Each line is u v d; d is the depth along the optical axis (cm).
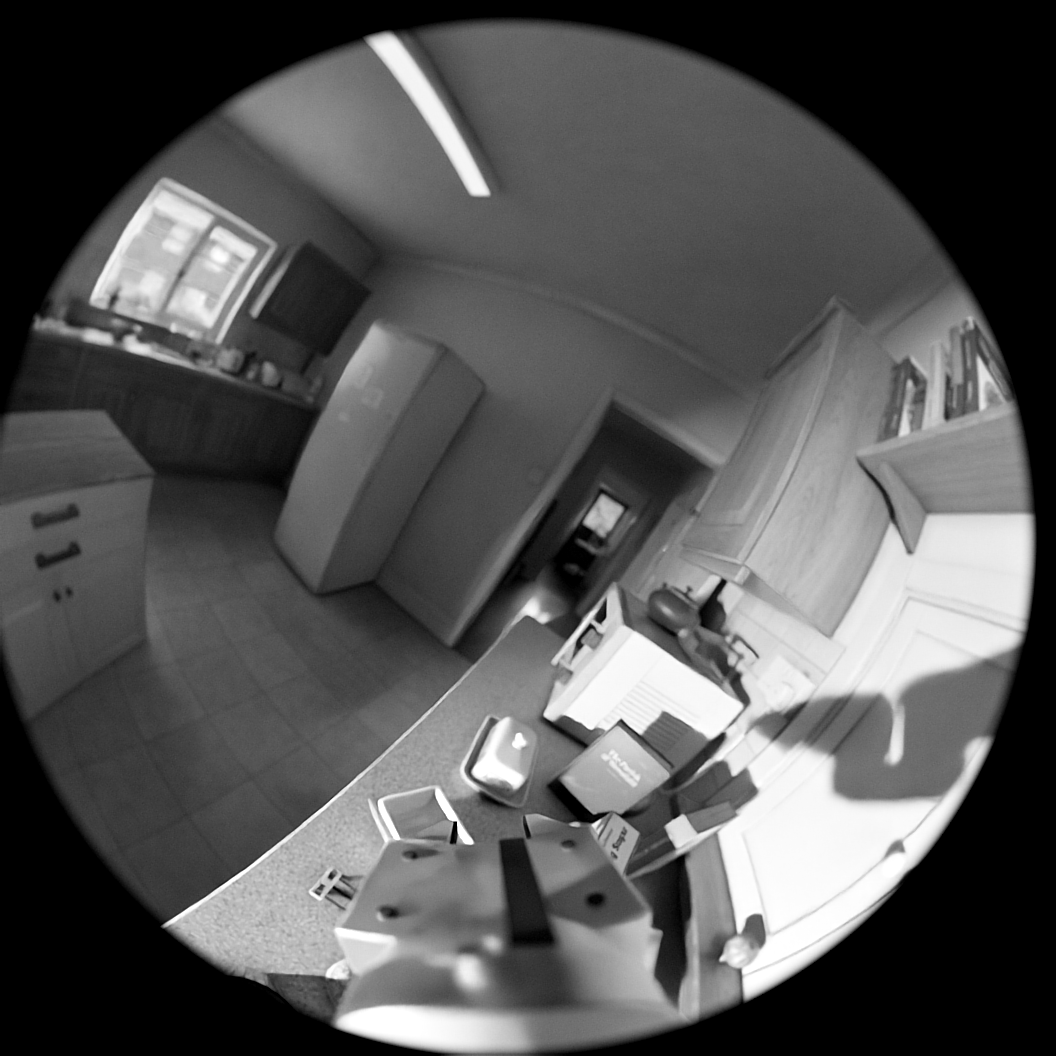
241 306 163.2
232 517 183.3
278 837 55.1
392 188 119.4
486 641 258.0
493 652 78.1
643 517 432.2
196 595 113.0
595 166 67.9
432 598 225.6
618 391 181.1
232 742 73.6
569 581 633.3
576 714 59.7
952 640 13.9
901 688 20.8
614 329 180.7
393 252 218.8
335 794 83.9
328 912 12.6
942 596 18.1
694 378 168.0
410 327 225.4
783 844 22.2
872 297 41.4
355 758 104.2
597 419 186.9
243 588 142.2
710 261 88.4
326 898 13.4
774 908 12.9
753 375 140.8
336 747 103.5
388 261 232.4
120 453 50.8
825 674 39.0
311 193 129.1
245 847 44.2
